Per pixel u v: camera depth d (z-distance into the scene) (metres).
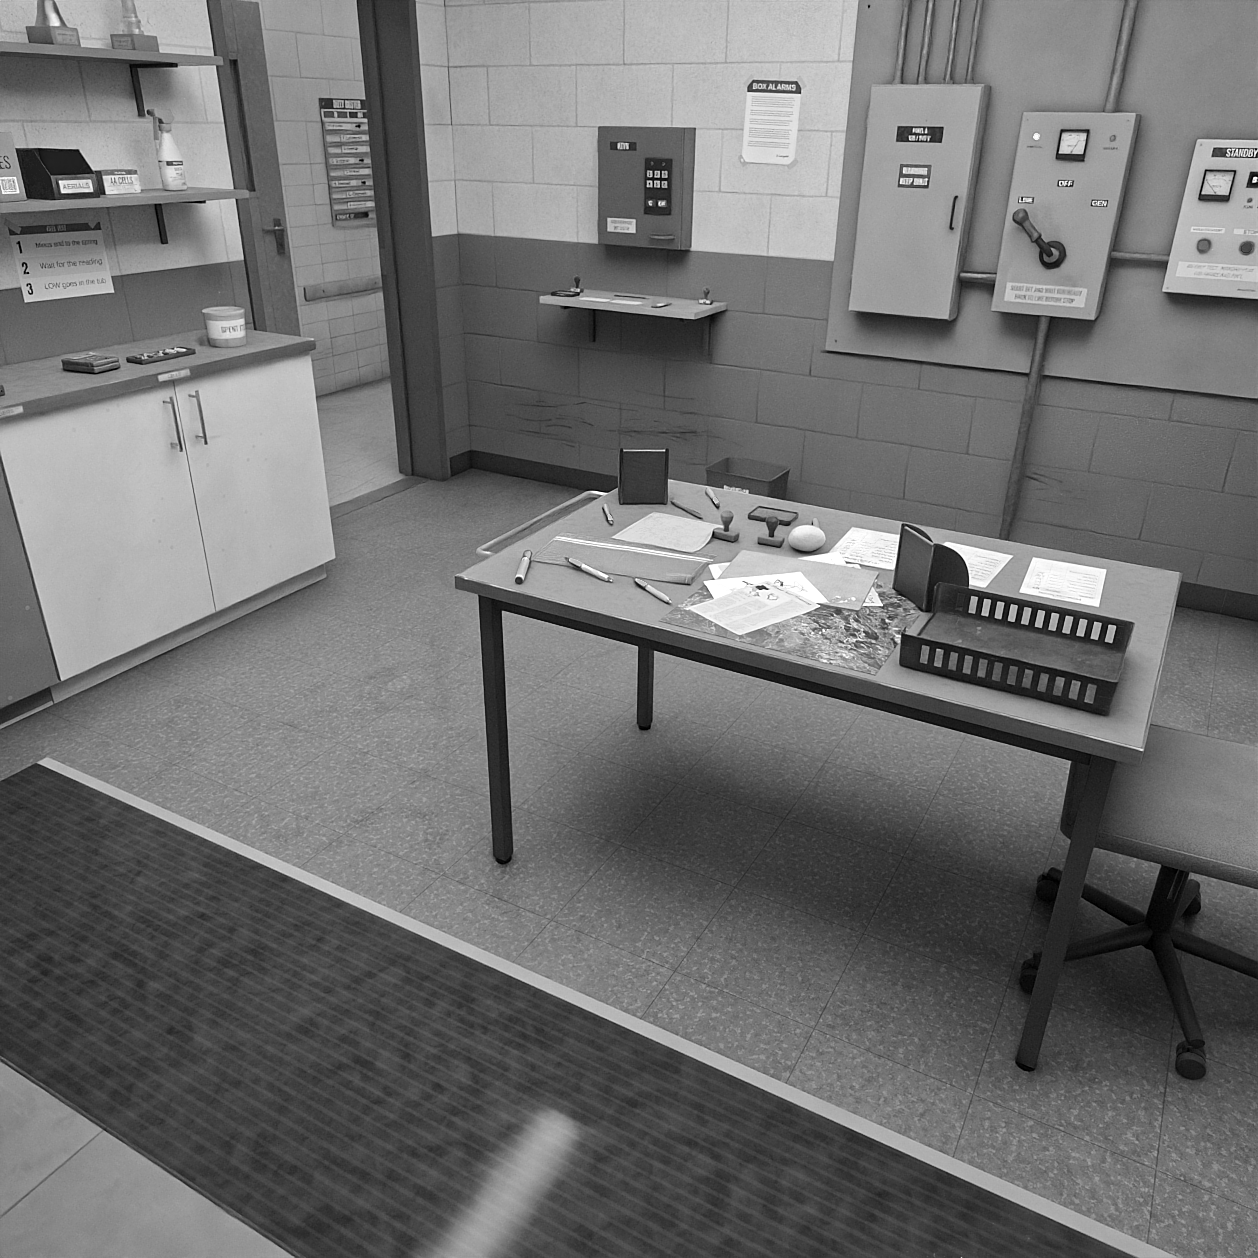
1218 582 3.725
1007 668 1.687
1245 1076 1.926
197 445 3.244
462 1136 1.788
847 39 3.637
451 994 2.079
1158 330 3.496
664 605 1.997
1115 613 1.992
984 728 1.712
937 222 3.599
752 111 3.885
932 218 3.602
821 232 3.935
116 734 2.938
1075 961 2.186
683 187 4.032
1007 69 3.419
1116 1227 1.657
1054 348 3.675
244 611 3.652
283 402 3.506
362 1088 1.874
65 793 2.677
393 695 3.158
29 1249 0.828
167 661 3.335
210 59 3.189
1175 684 3.285
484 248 4.692
